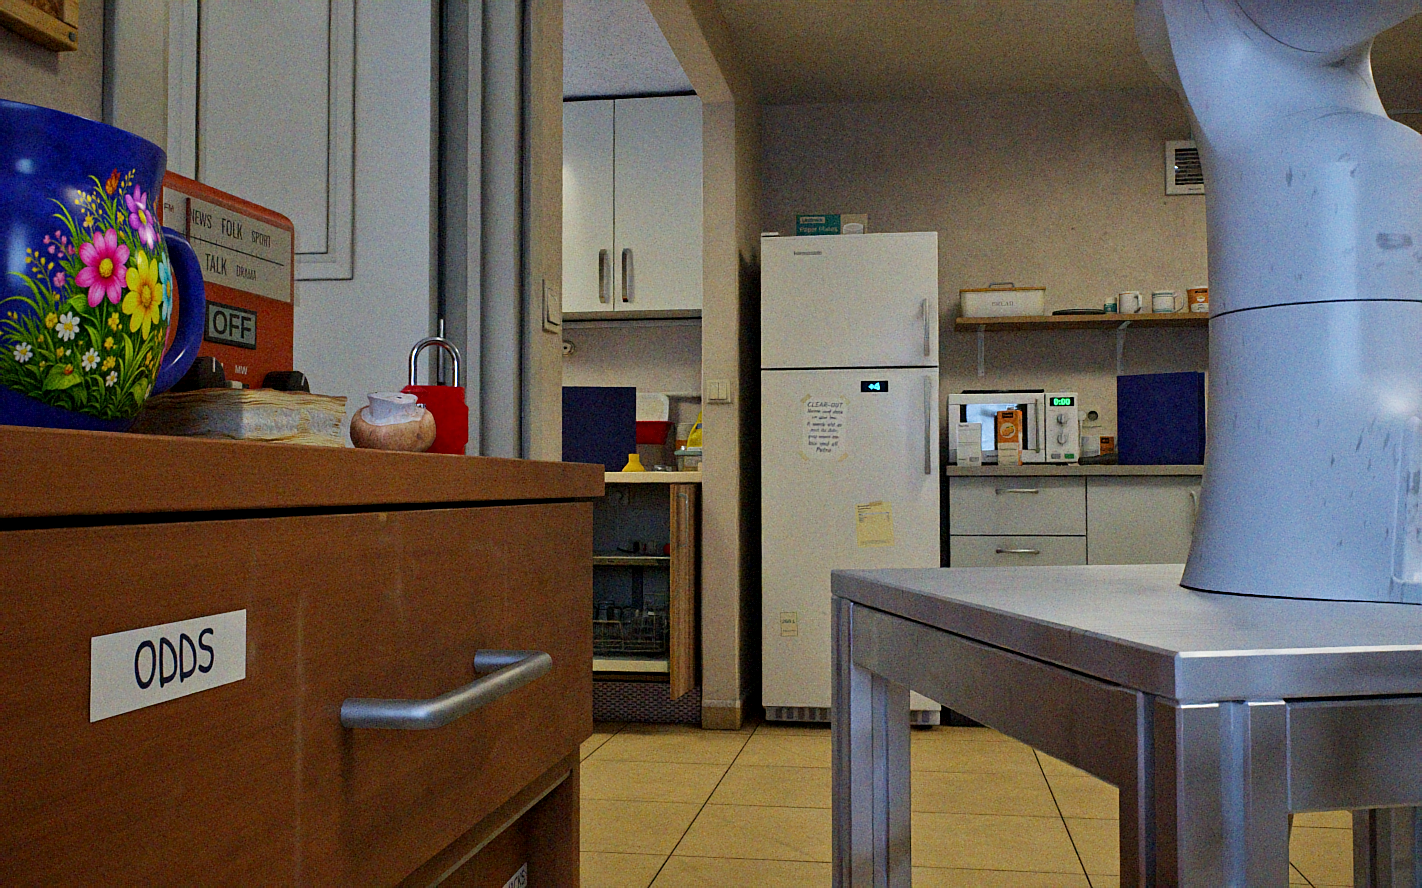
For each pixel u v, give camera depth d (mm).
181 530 363
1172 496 4156
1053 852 2817
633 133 4827
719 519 4267
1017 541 4230
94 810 324
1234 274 623
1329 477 580
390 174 1946
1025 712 510
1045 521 4218
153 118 1009
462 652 585
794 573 4245
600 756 3824
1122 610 529
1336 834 2958
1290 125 610
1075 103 4833
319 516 447
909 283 4218
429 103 1943
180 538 363
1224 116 642
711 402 4276
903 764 755
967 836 2947
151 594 349
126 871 337
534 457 1998
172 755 358
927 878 2632
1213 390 642
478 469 602
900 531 4194
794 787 3427
